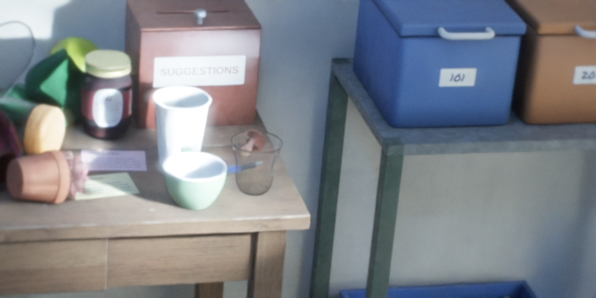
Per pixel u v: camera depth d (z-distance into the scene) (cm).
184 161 243.9
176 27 258.6
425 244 312.1
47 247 236.1
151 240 241.9
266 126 292.7
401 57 257.7
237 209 242.0
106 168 250.4
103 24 276.6
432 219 310.0
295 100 291.8
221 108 266.7
